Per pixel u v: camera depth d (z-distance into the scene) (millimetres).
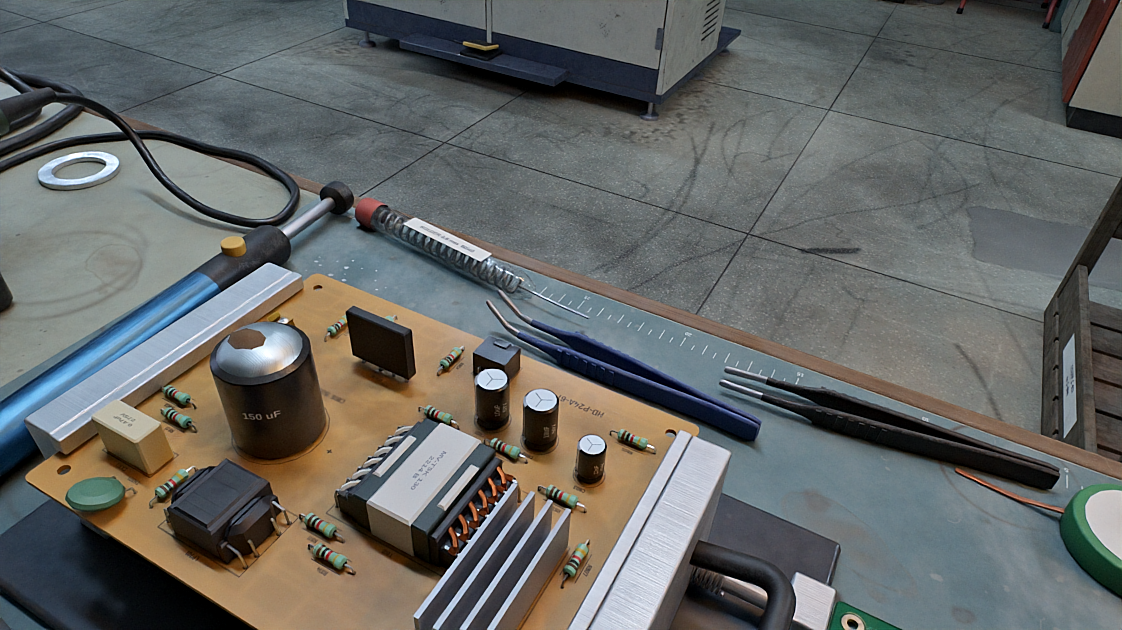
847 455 277
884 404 299
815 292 1664
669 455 204
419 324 253
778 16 3303
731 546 236
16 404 251
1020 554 246
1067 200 2067
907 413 296
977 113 2531
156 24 2834
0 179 408
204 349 232
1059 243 1883
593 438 200
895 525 253
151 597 213
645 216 1889
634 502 199
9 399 252
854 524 252
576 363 302
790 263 1752
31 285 336
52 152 434
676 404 287
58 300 329
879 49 3013
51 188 402
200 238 372
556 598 176
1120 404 1336
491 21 2405
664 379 292
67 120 463
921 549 246
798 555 235
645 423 222
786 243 1820
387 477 185
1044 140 2381
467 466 189
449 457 190
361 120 2253
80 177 413
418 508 177
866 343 1532
